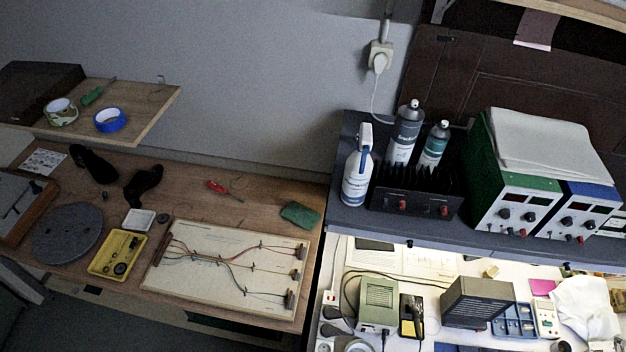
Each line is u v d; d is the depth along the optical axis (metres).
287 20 0.948
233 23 0.980
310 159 1.356
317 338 0.950
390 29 0.916
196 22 0.995
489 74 0.942
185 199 1.337
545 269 1.174
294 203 1.316
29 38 1.123
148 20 1.012
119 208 1.287
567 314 1.017
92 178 1.389
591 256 0.708
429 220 0.768
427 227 0.753
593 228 0.655
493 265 1.184
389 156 0.870
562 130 0.745
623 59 0.811
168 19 1.001
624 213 0.668
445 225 0.759
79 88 1.149
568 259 0.715
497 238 0.739
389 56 0.928
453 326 1.002
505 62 0.902
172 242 1.174
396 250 1.209
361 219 0.761
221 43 1.037
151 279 1.070
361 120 1.026
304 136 1.268
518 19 0.817
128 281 1.077
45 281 1.681
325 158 1.336
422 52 0.920
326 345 0.950
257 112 1.221
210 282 1.077
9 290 1.669
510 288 0.901
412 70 0.966
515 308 1.062
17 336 1.566
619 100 0.899
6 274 1.466
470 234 0.744
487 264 1.186
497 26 0.838
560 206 0.651
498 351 0.878
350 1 0.878
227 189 1.384
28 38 1.124
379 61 0.925
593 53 0.825
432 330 1.014
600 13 0.538
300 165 1.393
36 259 1.099
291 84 1.107
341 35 0.954
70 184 1.358
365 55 0.987
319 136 1.255
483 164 0.801
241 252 1.157
